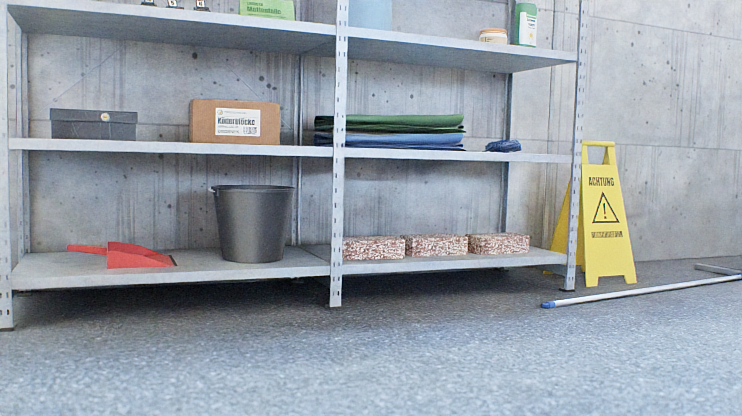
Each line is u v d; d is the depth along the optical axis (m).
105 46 2.286
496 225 3.006
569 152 3.132
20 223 2.232
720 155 3.548
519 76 2.979
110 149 1.858
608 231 2.763
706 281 2.756
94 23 1.978
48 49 2.215
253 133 2.182
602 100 3.183
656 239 3.412
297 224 2.582
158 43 2.355
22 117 2.185
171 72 2.383
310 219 2.649
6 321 1.781
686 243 3.504
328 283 2.228
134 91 2.339
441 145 2.372
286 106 2.565
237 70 2.477
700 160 3.489
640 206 3.347
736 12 3.499
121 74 2.316
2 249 1.761
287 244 2.620
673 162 3.411
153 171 2.391
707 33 3.425
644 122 3.304
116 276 1.896
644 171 3.335
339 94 2.102
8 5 1.735
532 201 3.073
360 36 2.123
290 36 2.137
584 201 2.736
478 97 2.904
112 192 2.342
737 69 3.541
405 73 2.753
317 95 2.611
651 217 3.383
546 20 3.009
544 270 2.940
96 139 1.908
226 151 1.989
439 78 2.819
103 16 1.869
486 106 2.925
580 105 2.488
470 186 2.931
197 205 2.466
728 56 3.504
